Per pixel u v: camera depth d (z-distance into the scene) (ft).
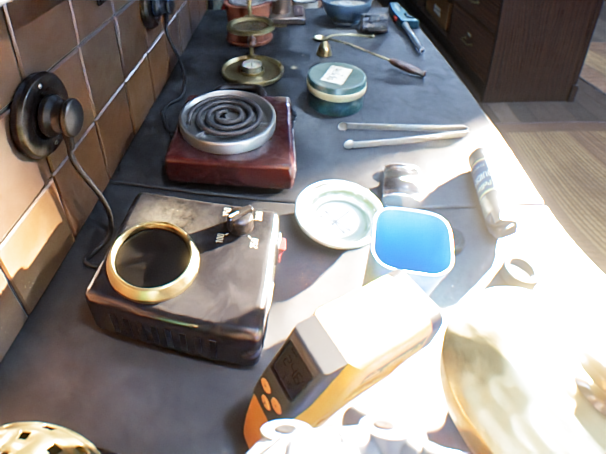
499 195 1.024
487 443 0.459
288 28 2.981
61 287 1.162
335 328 0.507
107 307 0.900
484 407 0.484
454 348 0.577
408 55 2.275
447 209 1.165
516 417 0.463
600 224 3.213
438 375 0.688
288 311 0.977
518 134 4.905
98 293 0.921
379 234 0.915
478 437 0.479
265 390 0.541
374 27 2.599
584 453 0.428
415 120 1.675
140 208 1.195
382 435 0.277
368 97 1.931
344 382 0.454
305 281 1.059
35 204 1.122
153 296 0.871
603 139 4.266
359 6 2.691
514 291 0.640
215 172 1.441
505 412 0.470
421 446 0.263
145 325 0.874
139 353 0.926
